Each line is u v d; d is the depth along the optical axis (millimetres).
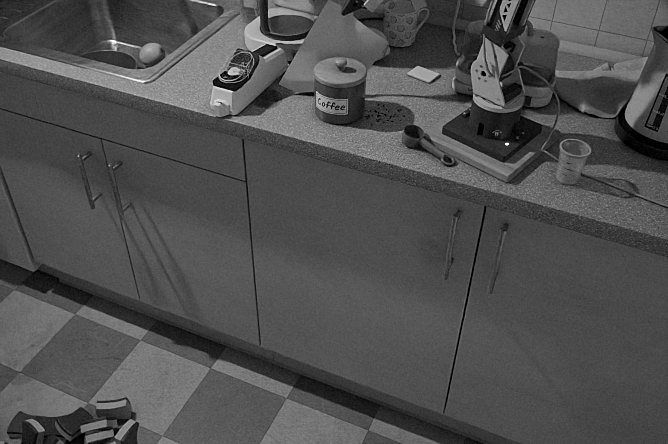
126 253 1958
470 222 1387
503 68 1282
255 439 1913
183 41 1951
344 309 1711
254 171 1551
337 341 1800
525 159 1322
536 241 1349
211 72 1581
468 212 1374
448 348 1640
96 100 1626
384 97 1510
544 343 1503
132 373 2070
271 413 1976
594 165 1338
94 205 1819
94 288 2278
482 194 1287
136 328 2199
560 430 1652
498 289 1464
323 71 1395
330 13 1412
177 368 2087
